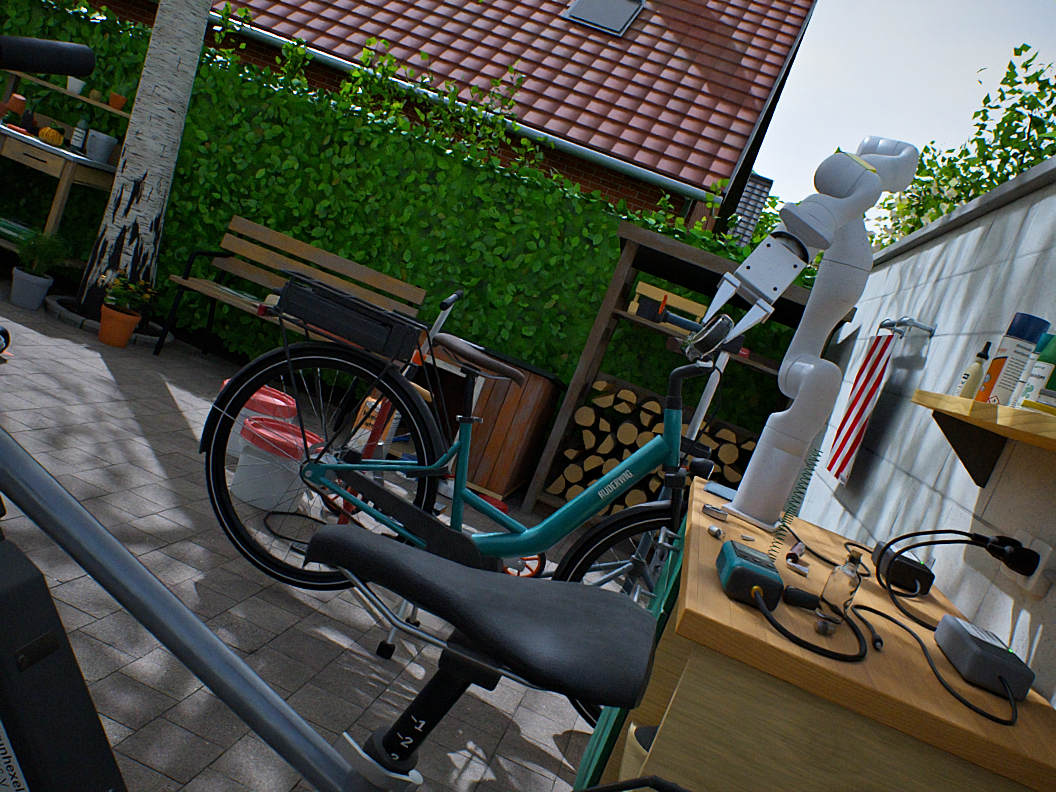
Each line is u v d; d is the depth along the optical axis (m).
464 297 5.607
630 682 0.642
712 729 1.112
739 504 1.855
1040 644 1.420
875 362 3.150
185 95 5.271
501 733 2.490
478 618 0.675
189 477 3.507
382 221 5.671
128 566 0.776
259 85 5.737
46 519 0.772
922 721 1.047
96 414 3.818
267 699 0.773
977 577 1.769
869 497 2.866
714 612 1.112
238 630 2.495
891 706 1.053
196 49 5.233
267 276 5.512
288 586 2.893
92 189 5.983
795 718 1.093
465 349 2.628
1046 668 1.372
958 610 1.764
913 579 1.757
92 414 3.798
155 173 5.275
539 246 5.462
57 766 0.810
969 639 1.279
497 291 5.570
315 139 5.715
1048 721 1.207
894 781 1.077
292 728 0.770
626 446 5.032
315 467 2.721
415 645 2.821
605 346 5.269
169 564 2.726
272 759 1.997
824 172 1.498
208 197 5.837
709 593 1.190
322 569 3.125
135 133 5.215
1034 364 1.673
